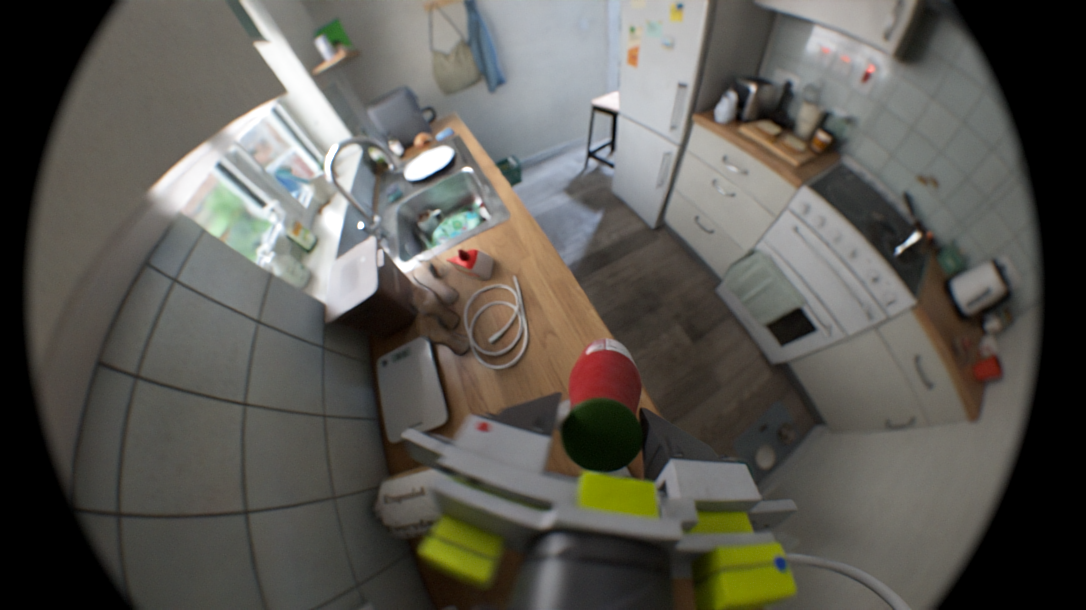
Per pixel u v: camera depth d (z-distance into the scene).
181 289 0.160
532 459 0.090
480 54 1.288
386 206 0.901
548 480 0.080
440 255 0.682
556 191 2.071
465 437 0.097
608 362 0.209
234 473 0.148
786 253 0.750
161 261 0.133
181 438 0.105
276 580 0.108
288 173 0.588
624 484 0.070
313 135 0.840
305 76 0.627
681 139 1.001
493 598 0.267
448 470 0.082
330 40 0.770
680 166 1.170
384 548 0.280
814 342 0.724
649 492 0.066
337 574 0.180
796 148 0.596
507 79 1.587
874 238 0.408
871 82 0.302
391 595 0.219
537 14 1.223
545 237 0.634
